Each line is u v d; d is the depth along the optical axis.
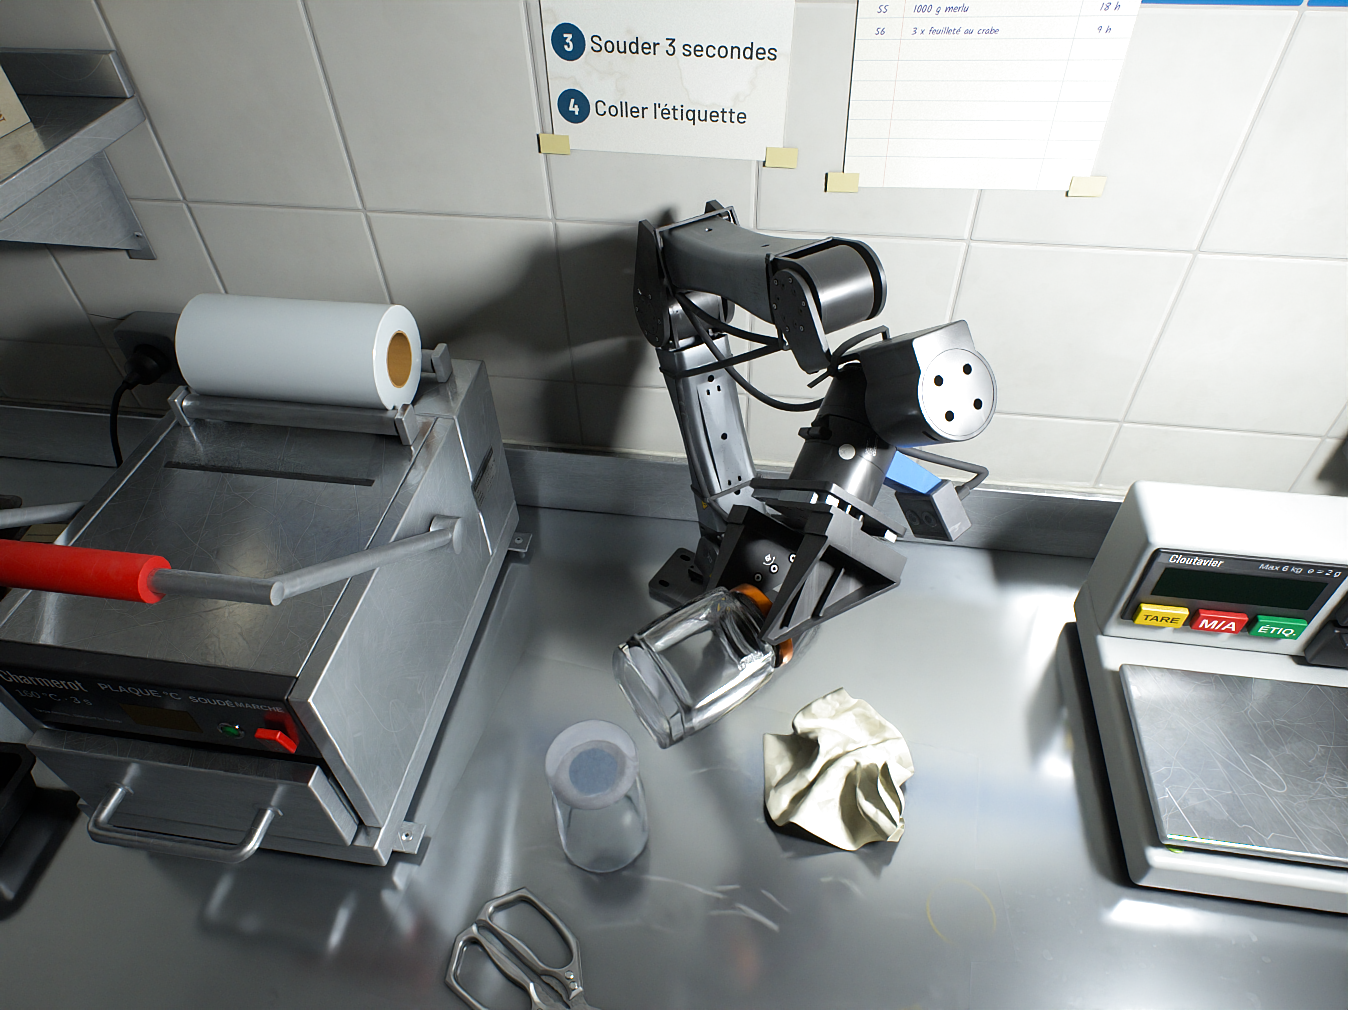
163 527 0.775
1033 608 1.011
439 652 0.887
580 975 0.741
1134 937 0.758
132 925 0.788
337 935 0.777
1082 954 0.749
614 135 0.797
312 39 0.779
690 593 1.027
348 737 0.709
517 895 0.789
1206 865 0.739
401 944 0.771
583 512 1.141
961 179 0.776
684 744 0.901
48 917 0.795
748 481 0.887
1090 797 0.848
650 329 0.840
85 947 0.776
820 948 0.759
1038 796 0.850
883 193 0.798
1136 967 0.741
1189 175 0.745
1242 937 0.755
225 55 0.802
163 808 0.782
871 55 0.716
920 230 0.817
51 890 0.813
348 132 0.836
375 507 0.786
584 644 0.993
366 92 0.806
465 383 0.912
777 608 0.549
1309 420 0.896
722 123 0.774
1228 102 0.701
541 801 0.861
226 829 0.801
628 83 0.762
